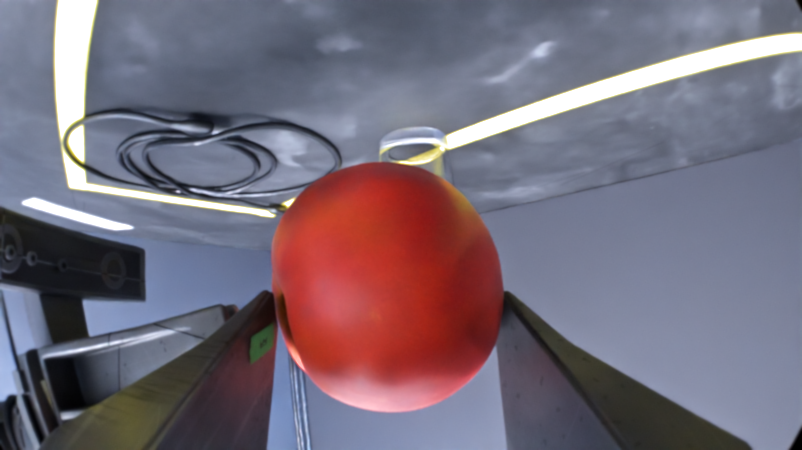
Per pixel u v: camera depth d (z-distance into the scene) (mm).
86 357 86
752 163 281
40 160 224
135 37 128
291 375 853
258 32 148
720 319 298
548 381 60
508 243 532
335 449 754
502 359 85
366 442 686
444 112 244
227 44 152
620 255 411
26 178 253
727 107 199
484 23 152
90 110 177
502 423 490
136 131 221
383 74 195
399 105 232
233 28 142
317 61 178
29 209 367
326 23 149
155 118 197
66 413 67
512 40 164
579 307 442
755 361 244
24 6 66
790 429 133
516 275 516
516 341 77
